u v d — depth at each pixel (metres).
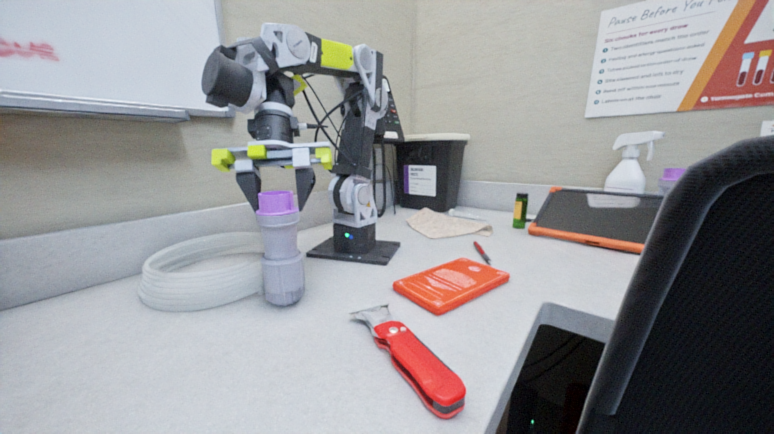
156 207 0.549
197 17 0.543
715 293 0.209
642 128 0.759
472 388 0.264
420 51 1.108
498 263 0.551
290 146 0.407
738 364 0.211
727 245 0.197
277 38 0.396
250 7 0.628
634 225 0.617
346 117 0.545
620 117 0.782
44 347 0.329
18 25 0.387
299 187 0.409
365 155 0.563
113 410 0.247
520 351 0.314
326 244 0.648
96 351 0.321
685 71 0.691
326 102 0.829
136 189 0.521
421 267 0.538
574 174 0.874
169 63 0.520
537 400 1.086
